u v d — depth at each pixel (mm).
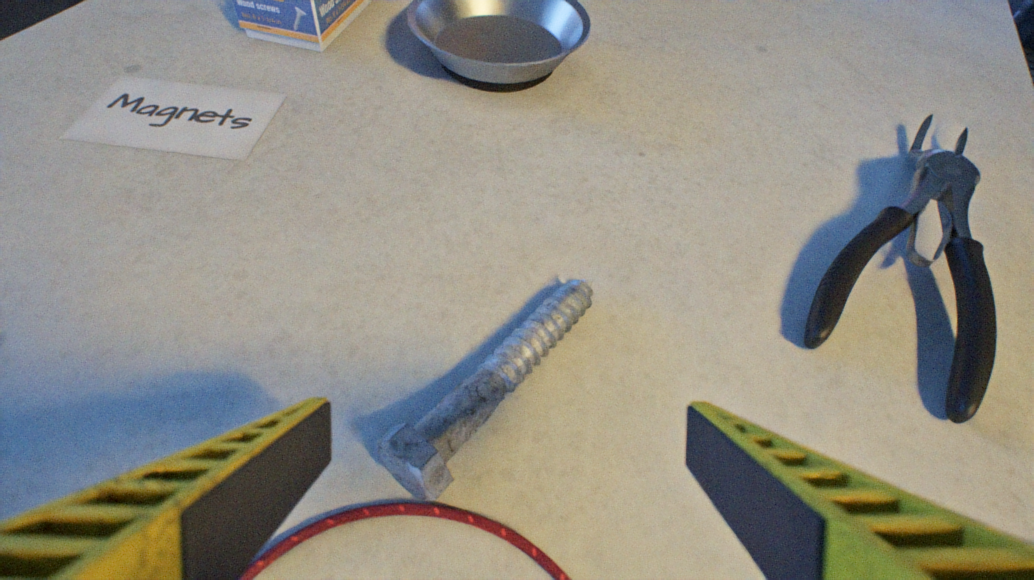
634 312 234
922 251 269
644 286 243
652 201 278
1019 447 206
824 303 225
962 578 59
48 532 68
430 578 167
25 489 173
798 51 385
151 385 199
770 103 341
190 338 212
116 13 357
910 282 256
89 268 229
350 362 210
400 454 166
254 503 90
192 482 79
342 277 235
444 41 340
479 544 174
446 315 227
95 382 198
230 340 212
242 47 340
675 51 372
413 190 271
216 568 79
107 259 232
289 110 304
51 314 214
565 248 254
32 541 61
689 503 186
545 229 261
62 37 336
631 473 191
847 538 66
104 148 275
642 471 192
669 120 322
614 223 266
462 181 277
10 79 306
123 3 365
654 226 267
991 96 368
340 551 169
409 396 203
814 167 304
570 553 174
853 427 207
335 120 301
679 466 194
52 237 238
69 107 294
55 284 223
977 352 212
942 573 59
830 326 219
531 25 360
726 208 278
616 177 287
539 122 312
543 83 337
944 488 195
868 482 81
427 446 168
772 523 84
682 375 217
